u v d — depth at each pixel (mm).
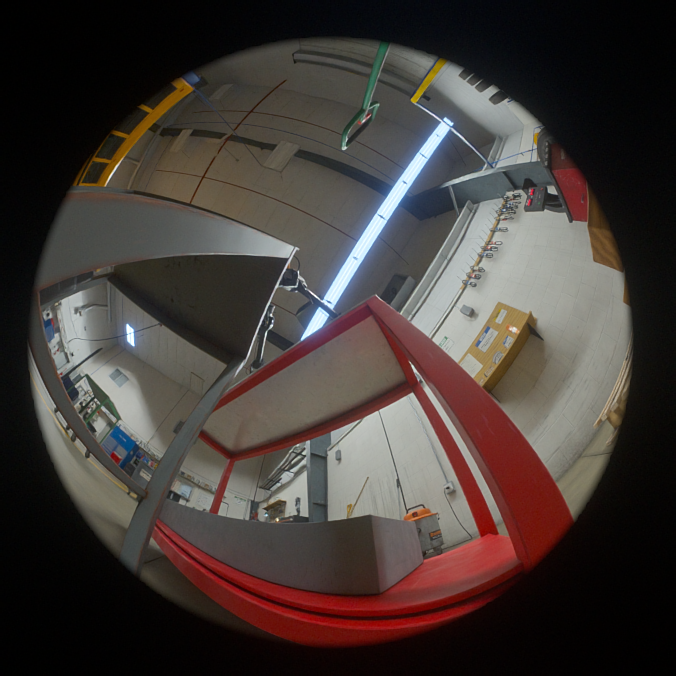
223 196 5121
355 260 3907
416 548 150
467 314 1958
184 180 4177
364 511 1842
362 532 119
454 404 126
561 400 549
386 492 1790
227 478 711
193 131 2467
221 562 105
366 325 525
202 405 350
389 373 600
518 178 961
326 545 118
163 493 144
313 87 2235
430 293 3297
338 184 5006
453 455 315
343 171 4582
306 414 676
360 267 6180
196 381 7222
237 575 72
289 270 654
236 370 517
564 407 498
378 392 635
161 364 8358
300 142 4225
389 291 5000
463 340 1953
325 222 5329
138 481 1126
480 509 170
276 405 656
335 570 85
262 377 558
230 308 511
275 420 694
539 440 612
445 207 3503
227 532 165
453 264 2861
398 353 528
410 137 3694
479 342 1681
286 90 2432
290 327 7247
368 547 100
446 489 1140
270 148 4197
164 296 475
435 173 4310
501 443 74
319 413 674
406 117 2823
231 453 843
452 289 2684
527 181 687
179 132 2250
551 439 506
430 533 711
